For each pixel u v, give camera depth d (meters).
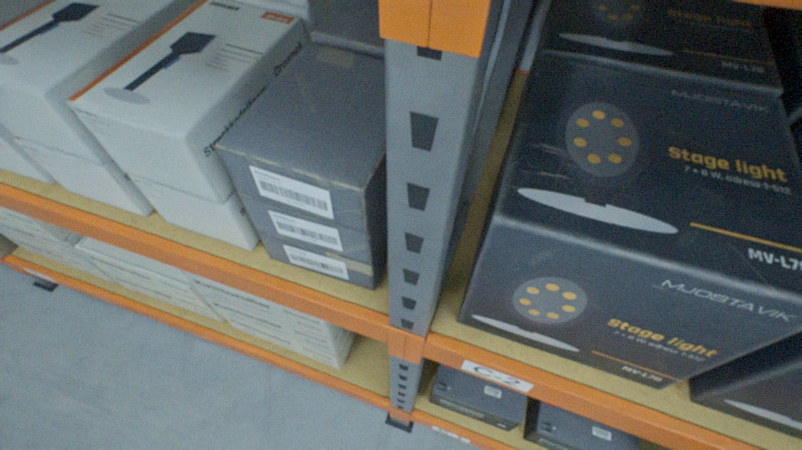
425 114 0.186
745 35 0.398
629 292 0.287
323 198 0.323
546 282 0.312
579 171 0.297
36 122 0.405
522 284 0.326
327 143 0.326
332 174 0.307
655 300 0.284
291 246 0.426
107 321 1.000
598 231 0.267
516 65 0.684
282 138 0.329
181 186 0.402
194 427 0.868
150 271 0.722
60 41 0.401
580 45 0.389
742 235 0.266
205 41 0.405
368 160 0.316
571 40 0.394
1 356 0.953
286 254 0.447
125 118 0.340
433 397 0.715
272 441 0.853
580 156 0.306
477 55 0.151
